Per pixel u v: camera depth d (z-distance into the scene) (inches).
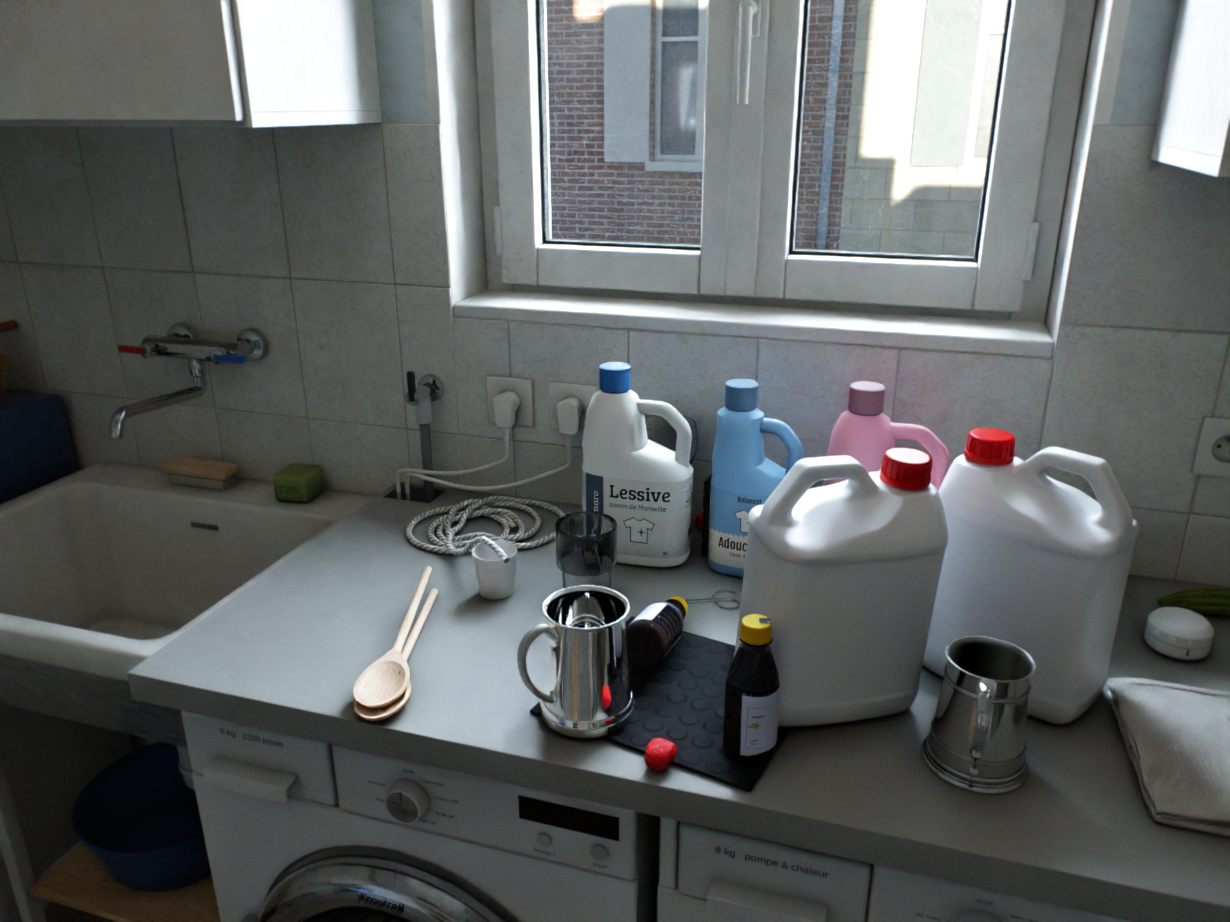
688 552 54.16
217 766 45.78
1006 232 53.01
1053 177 52.08
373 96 56.48
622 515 52.64
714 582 51.97
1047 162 51.93
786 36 53.13
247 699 42.02
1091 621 37.79
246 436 68.96
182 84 46.29
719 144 56.20
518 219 61.68
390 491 64.34
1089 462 37.61
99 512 70.13
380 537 57.52
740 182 56.10
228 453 70.03
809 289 57.41
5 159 67.29
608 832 40.30
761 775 37.05
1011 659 37.15
